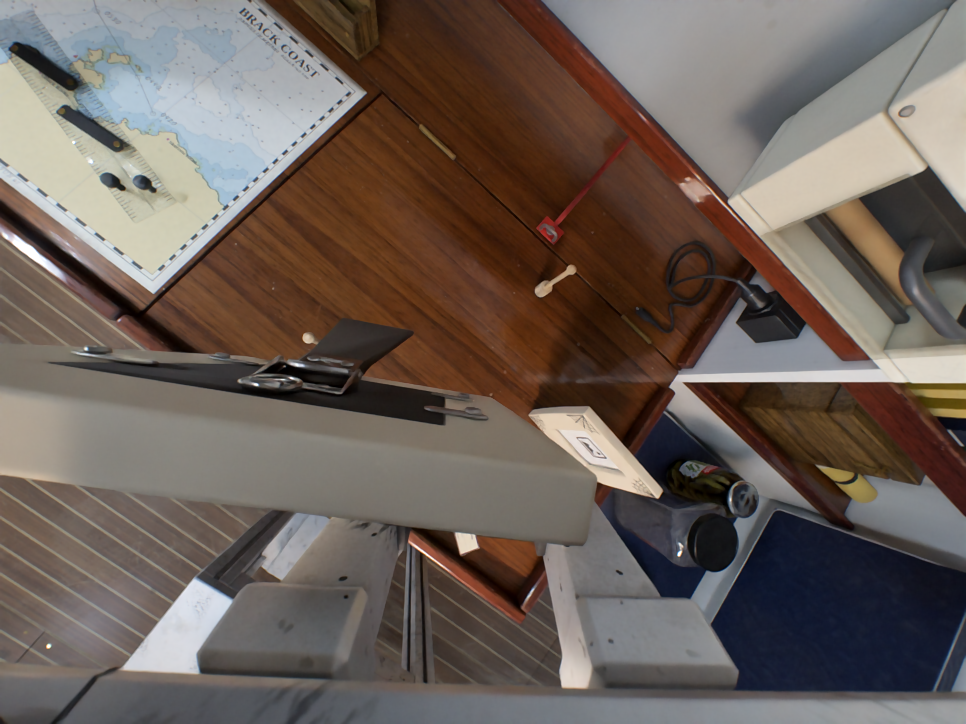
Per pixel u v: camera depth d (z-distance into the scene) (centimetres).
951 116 13.3
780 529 89.0
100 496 103.8
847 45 19.1
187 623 39.6
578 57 28.4
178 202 42.6
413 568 79.1
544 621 131.3
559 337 52.7
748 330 46.2
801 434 71.1
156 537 106.3
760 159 22.1
